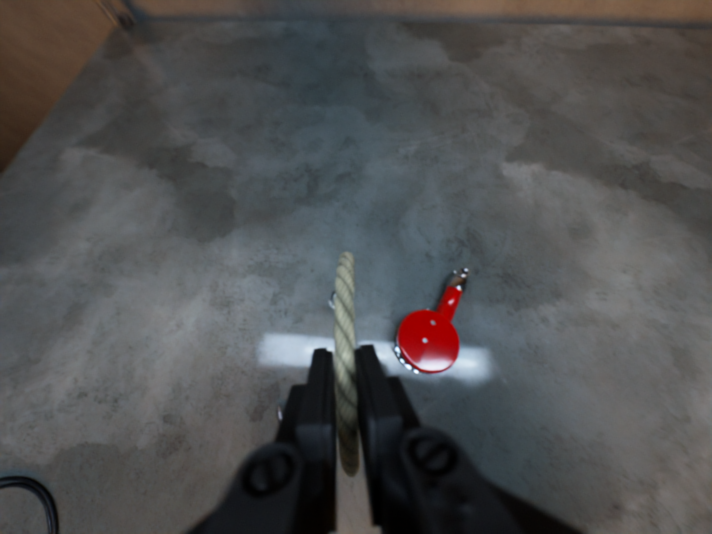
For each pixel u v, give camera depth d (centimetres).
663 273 27.1
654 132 34.8
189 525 20.3
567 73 40.0
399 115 37.4
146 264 29.4
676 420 22.0
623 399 22.7
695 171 32.1
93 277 28.9
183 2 57.0
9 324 27.1
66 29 63.4
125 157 35.9
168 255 29.7
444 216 30.6
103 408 23.7
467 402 23.1
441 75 40.6
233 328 26.3
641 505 19.9
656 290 26.4
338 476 21.3
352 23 47.1
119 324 26.8
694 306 25.7
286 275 28.3
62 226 31.7
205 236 30.5
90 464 22.1
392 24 46.6
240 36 46.6
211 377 24.5
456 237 29.5
